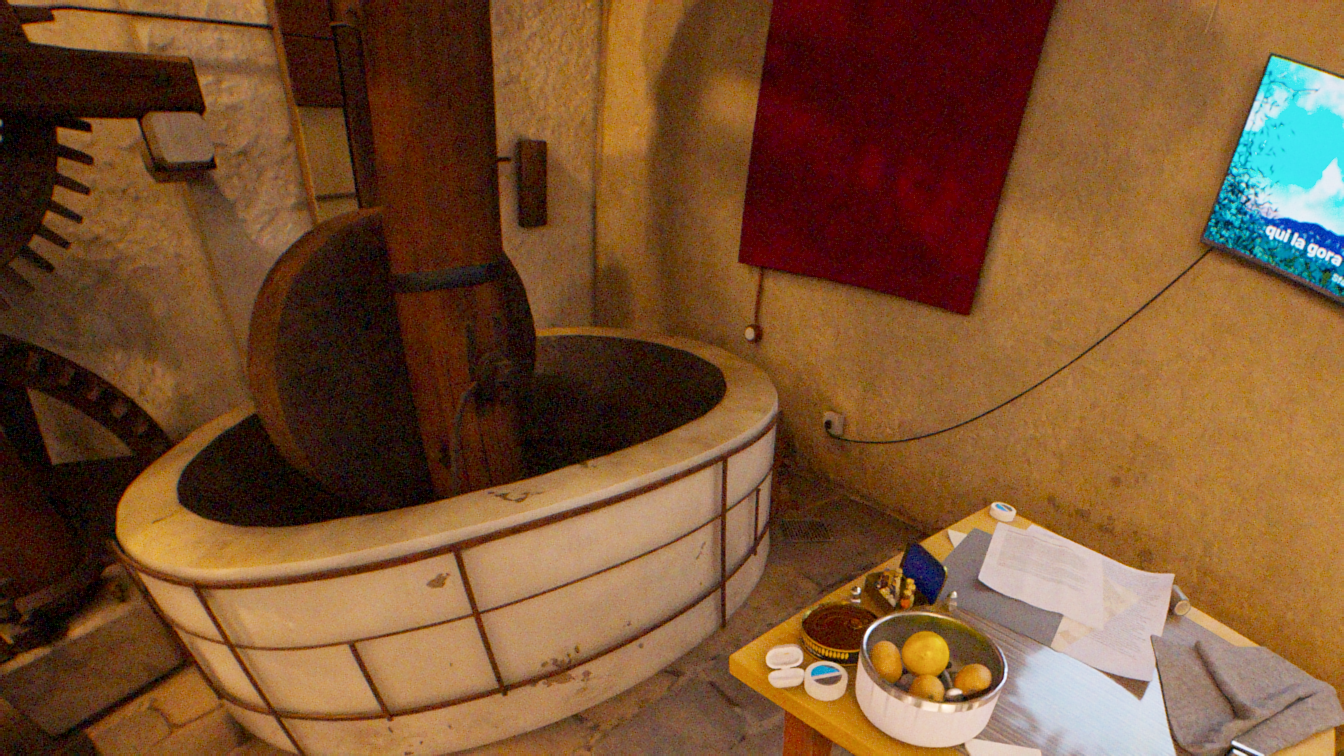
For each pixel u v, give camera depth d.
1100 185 1.416
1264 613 2.006
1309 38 0.869
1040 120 1.348
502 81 1.438
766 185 1.811
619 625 1.402
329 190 1.152
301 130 0.948
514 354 1.699
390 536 0.867
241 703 0.947
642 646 1.514
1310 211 1.141
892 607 0.786
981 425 2.148
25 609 0.650
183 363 1.192
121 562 0.709
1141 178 1.349
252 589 0.752
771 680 0.647
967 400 2.111
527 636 1.203
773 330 2.300
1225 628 1.047
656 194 2.077
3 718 0.732
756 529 1.771
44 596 0.685
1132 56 1.104
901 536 2.470
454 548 0.929
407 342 1.155
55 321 0.746
